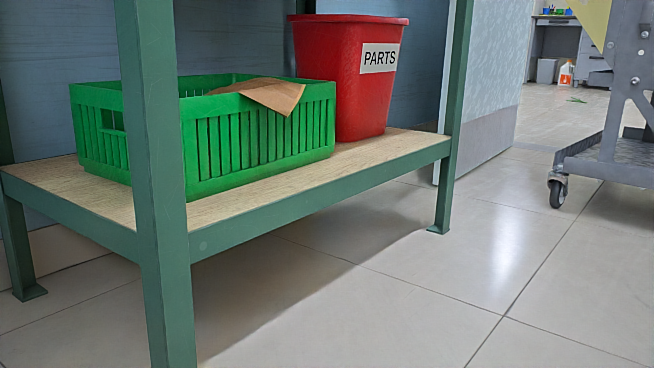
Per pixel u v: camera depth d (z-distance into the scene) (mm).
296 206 696
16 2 798
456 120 1098
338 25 940
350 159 894
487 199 1448
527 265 1027
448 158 1159
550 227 1241
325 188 745
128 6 445
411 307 856
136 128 484
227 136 674
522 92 4533
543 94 4414
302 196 702
